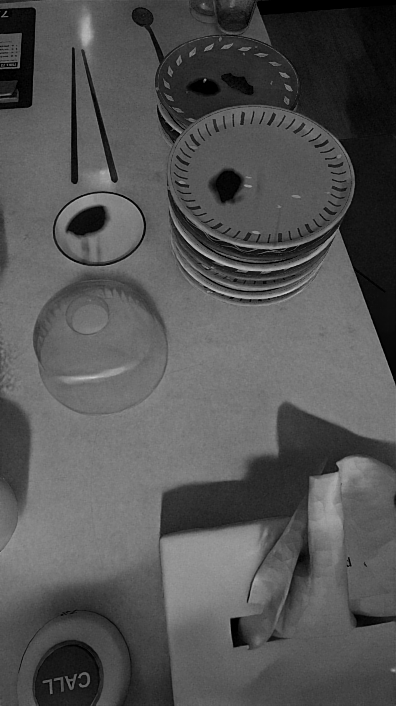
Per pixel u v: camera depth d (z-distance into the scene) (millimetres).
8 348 415
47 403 395
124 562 347
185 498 366
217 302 439
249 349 420
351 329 431
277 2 1725
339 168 376
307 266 382
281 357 418
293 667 279
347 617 277
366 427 393
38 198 485
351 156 900
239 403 399
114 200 466
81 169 503
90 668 291
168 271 452
